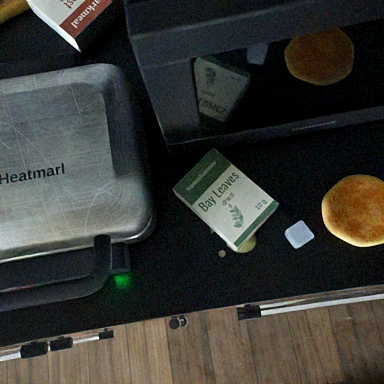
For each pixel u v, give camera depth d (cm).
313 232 57.9
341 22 36.8
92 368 144.4
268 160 60.8
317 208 58.6
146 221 51.6
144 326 146.0
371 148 60.0
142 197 50.0
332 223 56.8
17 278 54.6
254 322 143.4
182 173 61.3
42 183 50.1
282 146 61.1
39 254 54.4
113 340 145.8
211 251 58.4
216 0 34.3
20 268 54.9
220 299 56.8
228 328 143.7
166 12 34.4
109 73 53.4
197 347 143.1
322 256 57.0
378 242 56.1
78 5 65.2
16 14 69.2
